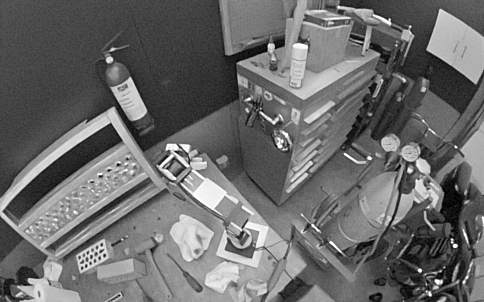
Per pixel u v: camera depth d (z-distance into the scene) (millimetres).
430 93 1515
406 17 1296
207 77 1088
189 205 984
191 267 769
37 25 321
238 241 723
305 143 1033
